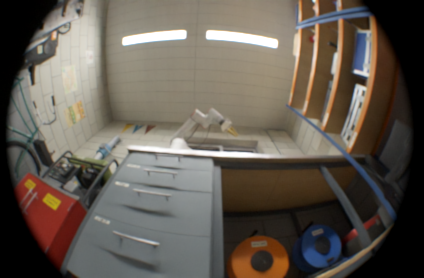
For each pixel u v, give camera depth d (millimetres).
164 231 423
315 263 424
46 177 1025
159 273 284
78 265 203
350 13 450
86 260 236
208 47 2095
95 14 1365
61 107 1313
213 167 782
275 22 1801
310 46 1309
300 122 2155
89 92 1888
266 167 809
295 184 950
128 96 2501
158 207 511
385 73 440
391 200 150
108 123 2579
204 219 484
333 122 1036
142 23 1842
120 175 634
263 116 2651
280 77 2278
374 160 729
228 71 2284
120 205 484
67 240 311
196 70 2288
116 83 2369
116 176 623
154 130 2423
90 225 363
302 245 546
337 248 448
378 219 432
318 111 1359
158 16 1800
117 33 1887
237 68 2252
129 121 2715
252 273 447
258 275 435
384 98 530
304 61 1416
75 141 1667
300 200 1058
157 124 2652
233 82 2372
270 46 2027
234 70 2271
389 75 433
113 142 1808
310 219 1017
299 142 2162
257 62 2182
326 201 1109
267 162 846
